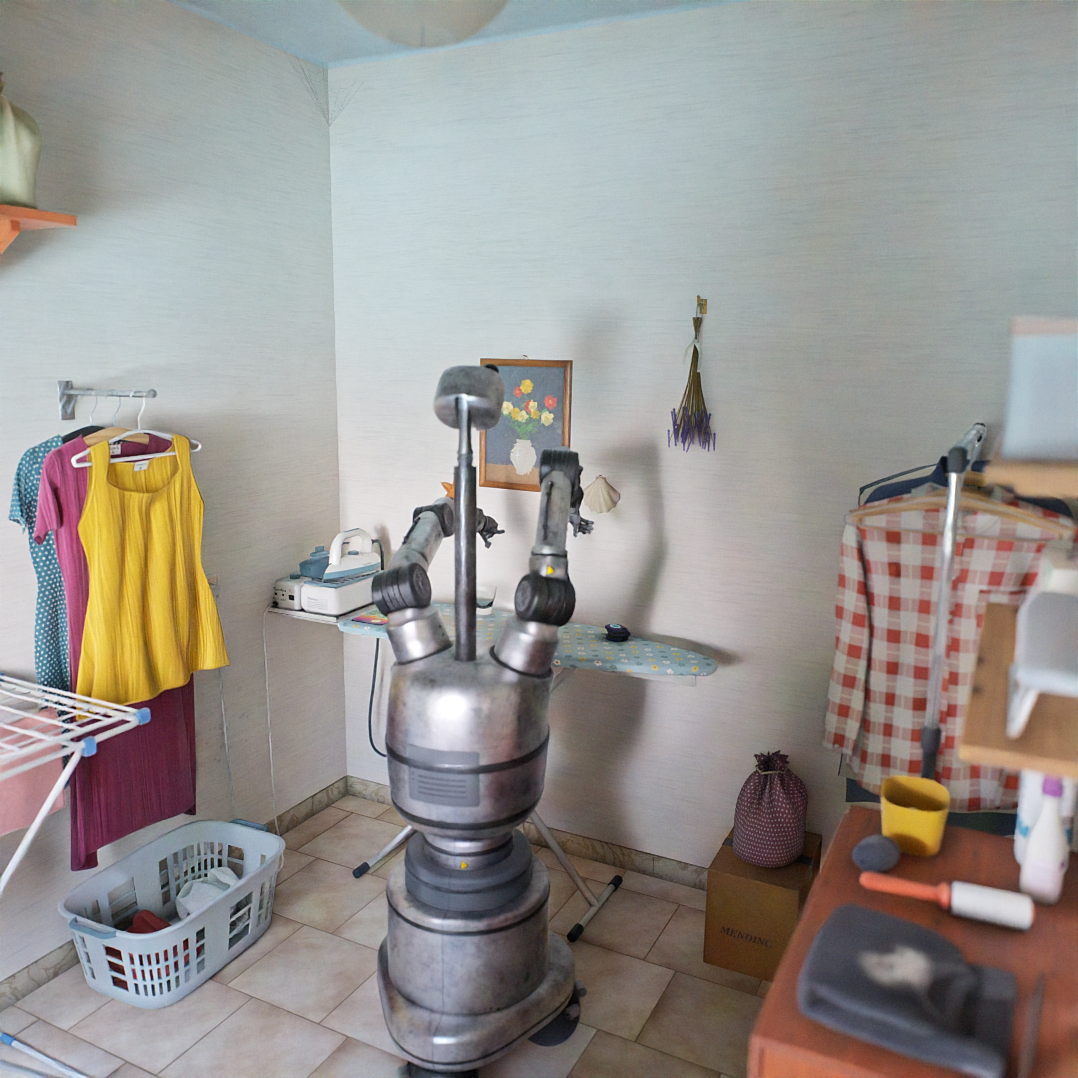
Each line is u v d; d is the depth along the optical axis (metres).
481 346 3.210
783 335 2.747
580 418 3.084
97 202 2.562
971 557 1.998
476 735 2.025
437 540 2.415
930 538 2.030
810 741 2.902
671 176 2.823
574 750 3.295
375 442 3.477
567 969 2.323
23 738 2.091
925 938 1.379
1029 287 2.444
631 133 2.858
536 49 2.954
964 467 1.763
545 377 3.108
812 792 2.924
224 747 3.180
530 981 2.212
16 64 2.328
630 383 2.986
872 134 2.556
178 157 2.785
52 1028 2.463
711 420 2.885
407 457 3.422
